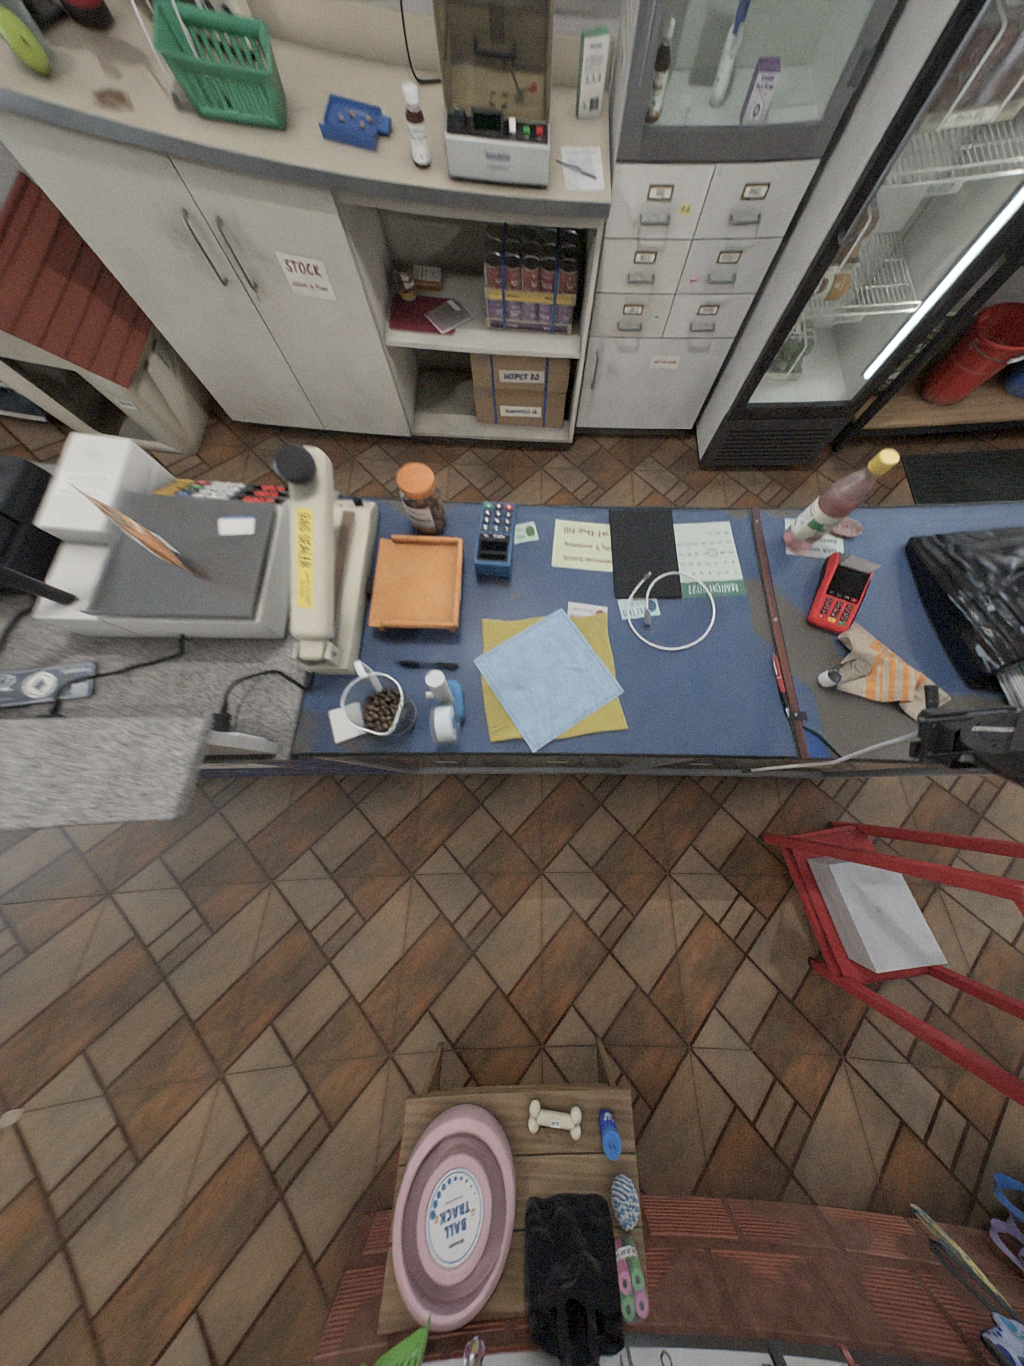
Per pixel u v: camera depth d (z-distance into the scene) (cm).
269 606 74.0
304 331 162.8
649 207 140.4
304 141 127.7
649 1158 130.6
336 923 144.1
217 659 77.7
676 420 208.5
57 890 145.4
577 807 159.4
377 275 161.7
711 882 153.6
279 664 77.9
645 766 114.7
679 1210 124.7
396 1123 130.0
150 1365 118.5
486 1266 103.6
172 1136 128.6
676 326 170.1
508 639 81.4
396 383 181.0
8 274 160.0
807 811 163.5
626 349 177.1
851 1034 142.6
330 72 136.7
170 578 71.0
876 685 81.9
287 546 79.9
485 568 82.9
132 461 76.8
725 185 137.4
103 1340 119.5
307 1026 135.7
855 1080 139.2
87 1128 129.1
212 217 137.5
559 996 140.5
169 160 128.9
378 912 145.5
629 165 132.8
